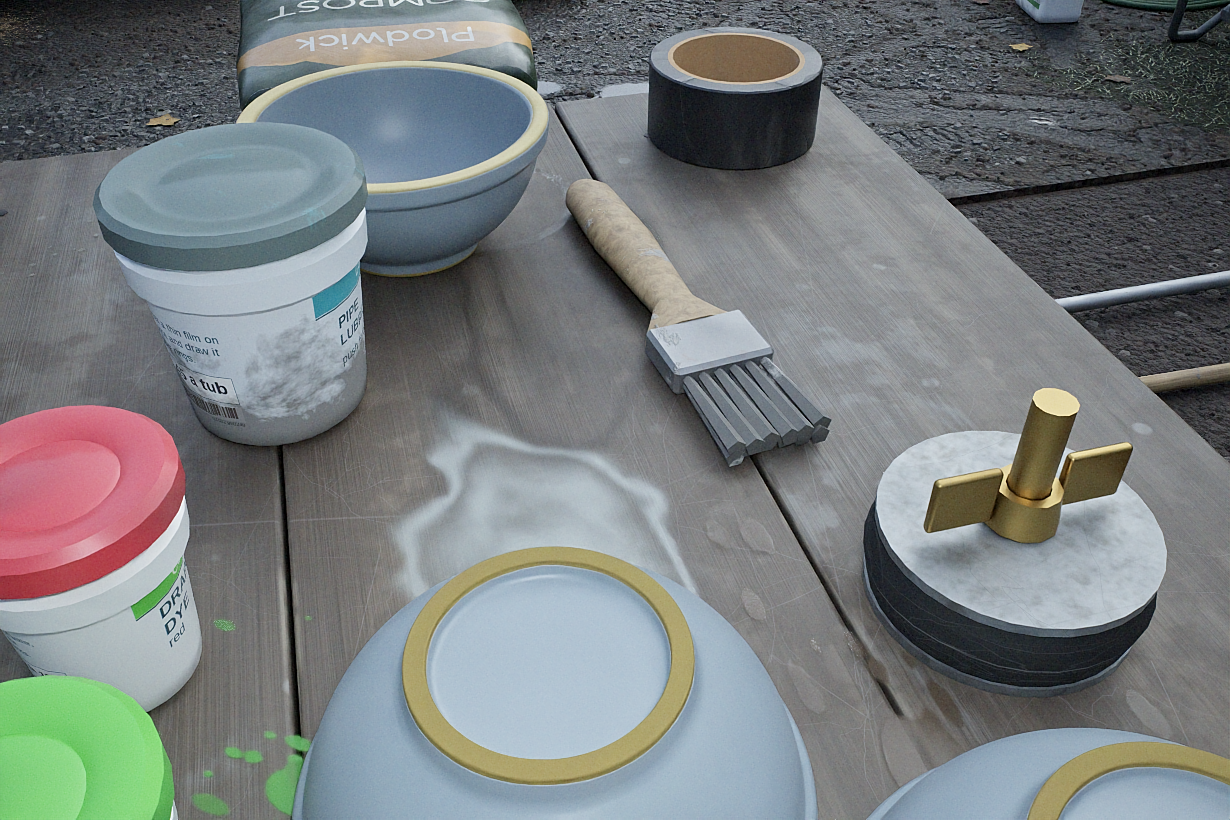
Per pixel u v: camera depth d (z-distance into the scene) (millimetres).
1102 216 2275
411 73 590
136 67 2837
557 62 2858
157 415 466
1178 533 413
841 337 512
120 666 326
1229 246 2176
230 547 406
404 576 395
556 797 255
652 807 260
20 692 251
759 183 632
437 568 398
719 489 431
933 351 503
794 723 333
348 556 403
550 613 298
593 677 281
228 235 374
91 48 2939
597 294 539
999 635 340
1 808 231
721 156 639
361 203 410
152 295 394
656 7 3201
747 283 548
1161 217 2272
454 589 297
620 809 258
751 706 291
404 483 434
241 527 414
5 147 2471
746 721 286
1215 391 1815
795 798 295
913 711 350
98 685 254
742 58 692
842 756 338
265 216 384
